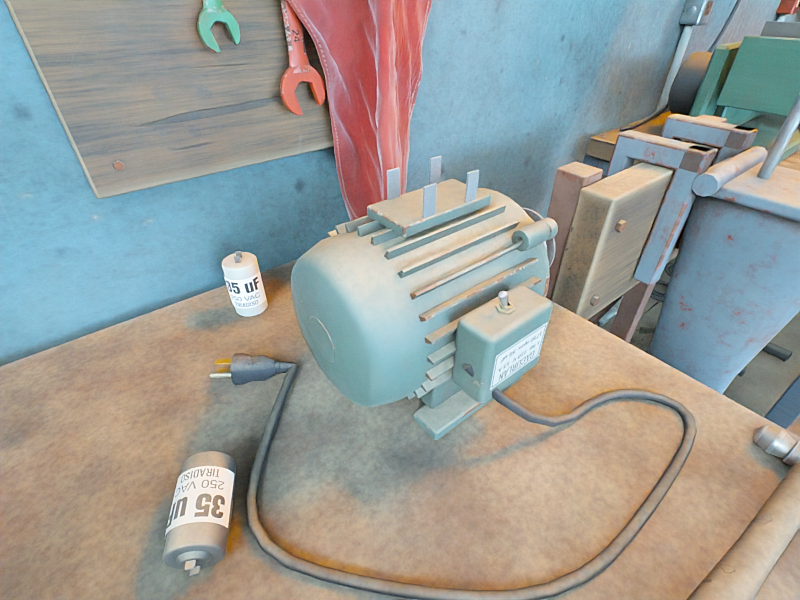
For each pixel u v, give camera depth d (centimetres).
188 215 51.7
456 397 39.2
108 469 34.7
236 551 29.7
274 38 46.5
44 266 44.9
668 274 165.1
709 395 41.0
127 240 48.8
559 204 52.8
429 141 70.5
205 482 29.6
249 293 48.6
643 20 92.9
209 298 53.5
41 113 39.2
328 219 65.1
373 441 36.9
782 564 29.1
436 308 30.7
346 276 29.4
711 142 60.1
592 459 35.5
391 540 30.3
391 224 31.6
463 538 30.4
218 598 27.5
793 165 81.0
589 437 37.2
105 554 29.6
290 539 30.4
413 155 69.8
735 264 54.4
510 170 88.3
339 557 29.4
